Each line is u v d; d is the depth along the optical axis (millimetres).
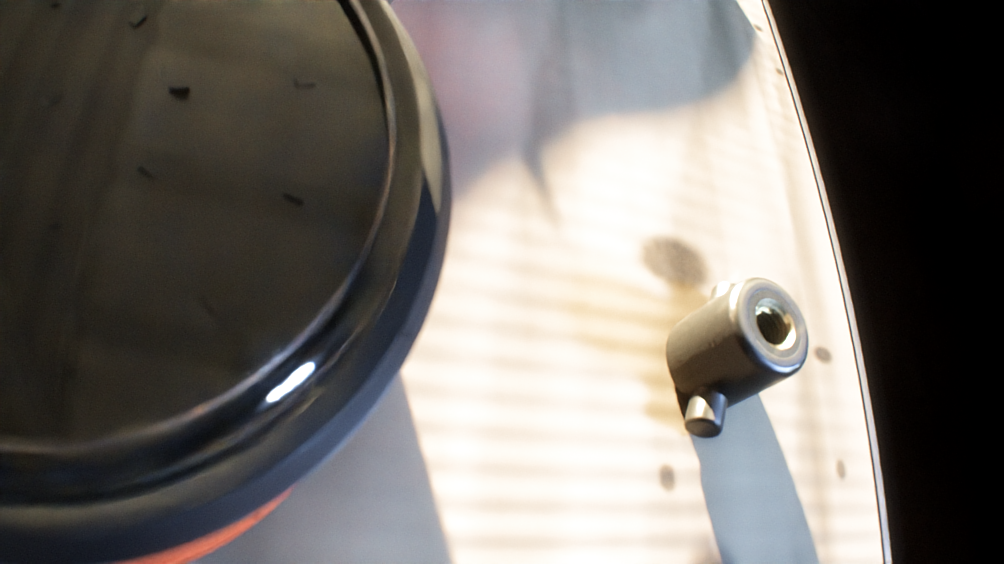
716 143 190
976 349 1838
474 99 160
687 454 144
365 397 84
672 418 147
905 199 1964
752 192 188
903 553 1393
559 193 158
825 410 167
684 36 205
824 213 201
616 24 193
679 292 161
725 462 148
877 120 2084
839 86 2058
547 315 144
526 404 134
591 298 150
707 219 175
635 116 180
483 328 137
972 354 1817
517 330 140
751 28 225
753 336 134
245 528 97
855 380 176
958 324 1839
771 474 152
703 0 219
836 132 1929
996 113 1517
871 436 172
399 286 91
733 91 204
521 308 142
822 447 161
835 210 1763
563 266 151
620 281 155
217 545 95
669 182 175
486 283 141
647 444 141
